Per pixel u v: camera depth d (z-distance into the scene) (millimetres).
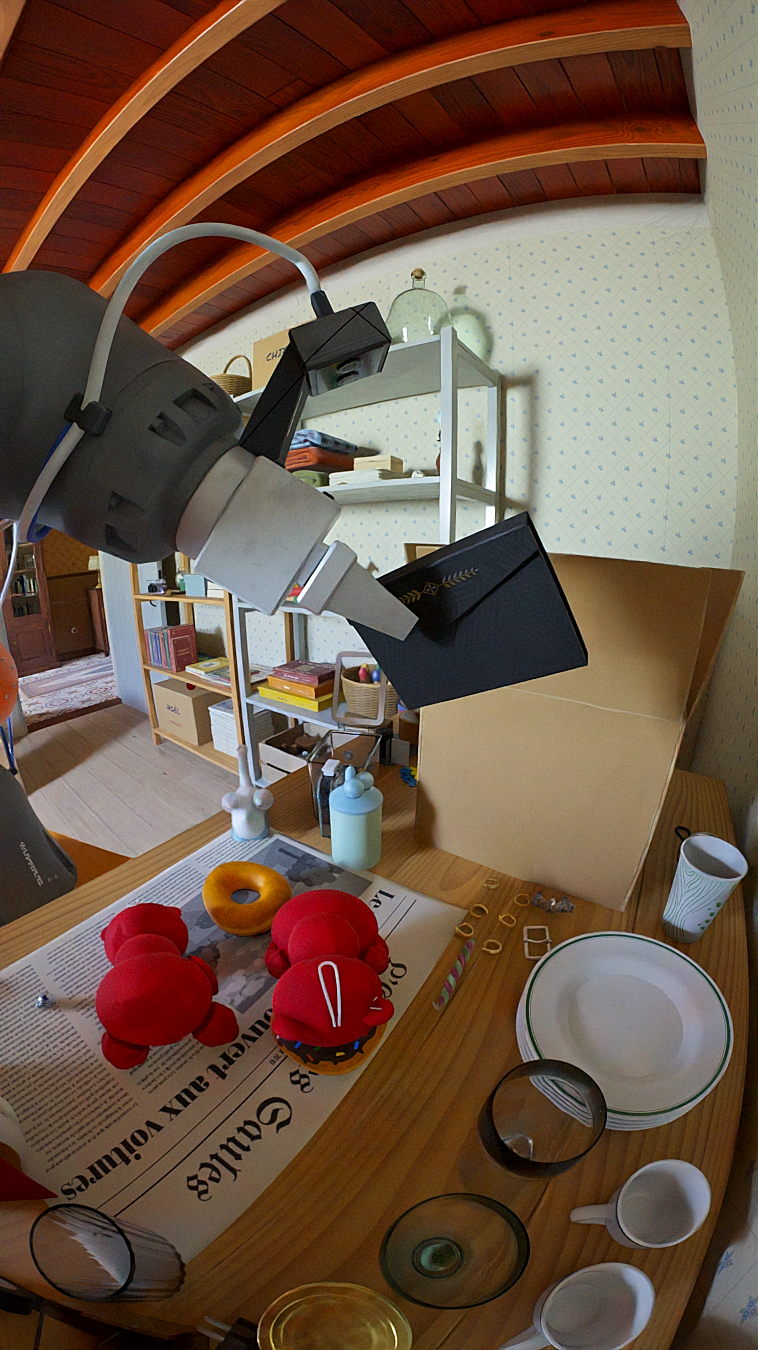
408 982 383
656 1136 201
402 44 299
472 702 500
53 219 670
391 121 624
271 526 176
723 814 617
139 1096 243
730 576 353
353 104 478
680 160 521
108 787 2129
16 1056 239
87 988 334
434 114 583
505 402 1334
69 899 446
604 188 795
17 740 2600
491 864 544
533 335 1196
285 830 624
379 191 893
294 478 170
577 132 520
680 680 354
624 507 1228
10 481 138
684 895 382
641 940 362
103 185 692
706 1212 103
